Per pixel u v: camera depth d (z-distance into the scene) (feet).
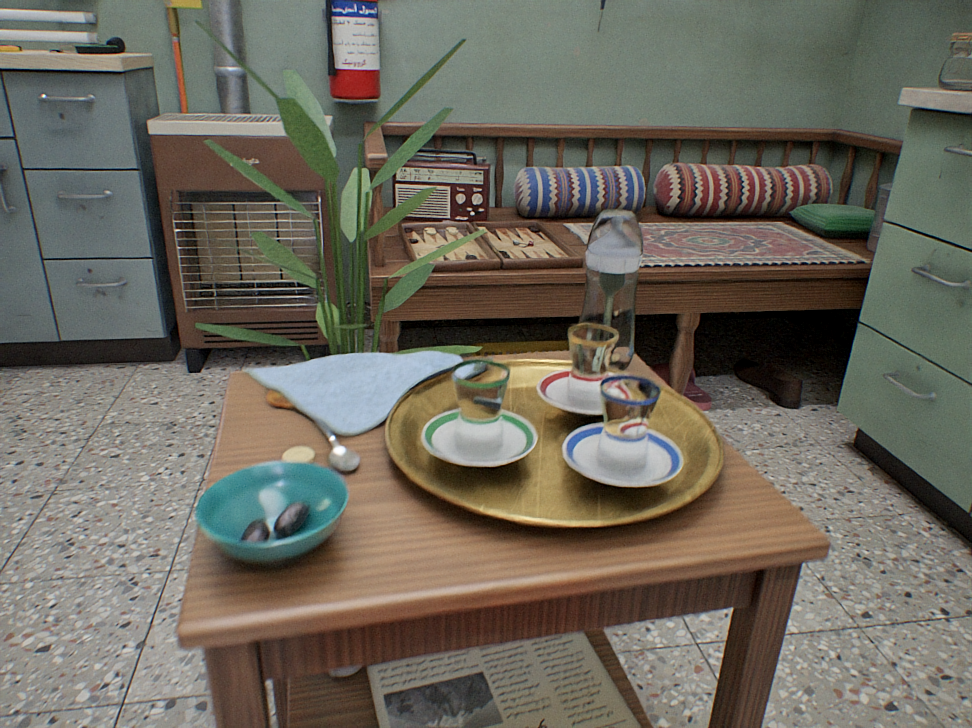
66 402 6.395
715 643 4.032
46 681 3.659
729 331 8.527
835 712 3.634
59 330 6.733
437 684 2.978
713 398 6.872
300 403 2.514
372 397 2.609
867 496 5.425
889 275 5.279
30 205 6.293
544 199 7.146
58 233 6.397
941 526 5.106
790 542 1.927
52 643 3.886
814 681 3.809
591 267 2.733
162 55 6.840
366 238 3.336
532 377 2.765
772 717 3.595
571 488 2.123
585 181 7.222
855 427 6.424
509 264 5.649
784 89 7.916
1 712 3.486
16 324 6.649
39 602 4.161
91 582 4.325
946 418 4.804
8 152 6.082
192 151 6.261
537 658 3.120
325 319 3.521
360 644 1.803
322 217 6.658
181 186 6.359
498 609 1.861
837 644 4.053
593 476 2.045
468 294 5.636
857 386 5.672
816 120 8.113
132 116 6.185
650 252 6.220
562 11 7.245
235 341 6.989
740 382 7.222
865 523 5.112
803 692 3.742
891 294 5.266
